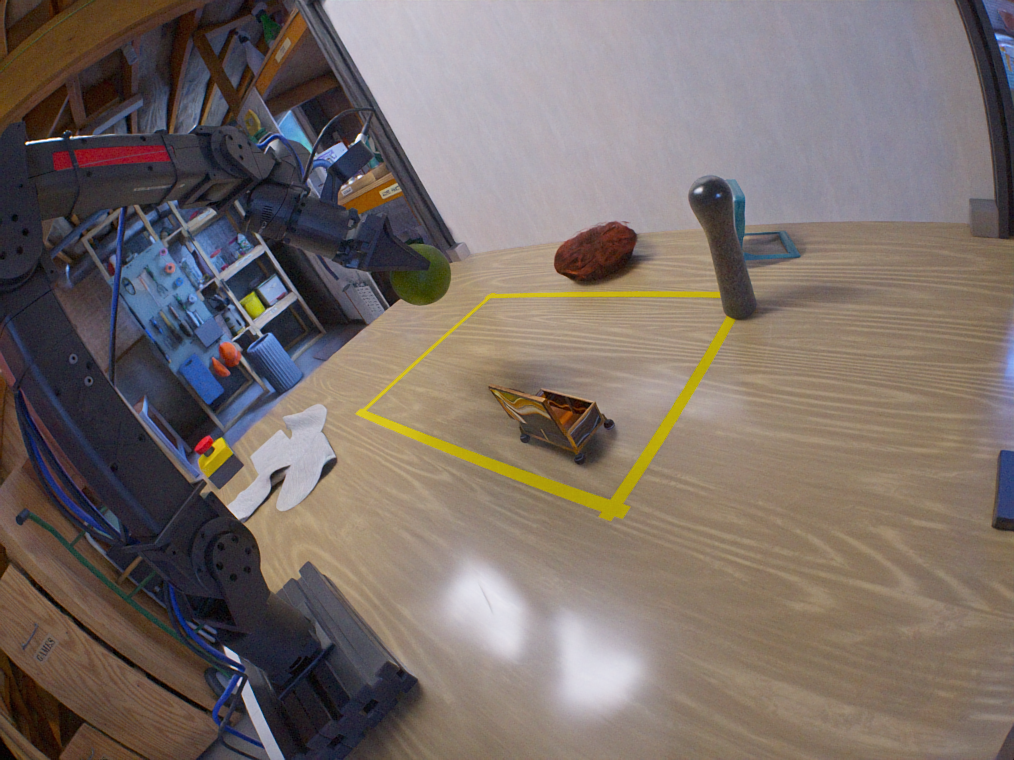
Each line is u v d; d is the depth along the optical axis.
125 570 1.420
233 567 0.278
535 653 0.298
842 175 0.500
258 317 4.471
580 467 0.429
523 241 1.016
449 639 0.337
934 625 0.176
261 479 0.674
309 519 0.556
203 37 1.511
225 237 4.776
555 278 0.803
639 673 0.256
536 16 0.617
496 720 0.266
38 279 0.200
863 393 0.333
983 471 0.220
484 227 1.068
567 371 0.563
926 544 0.216
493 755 0.245
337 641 0.332
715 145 0.599
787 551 0.272
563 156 0.790
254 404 4.187
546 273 0.840
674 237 0.726
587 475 0.417
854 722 0.165
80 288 3.687
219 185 0.381
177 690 1.170
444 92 0.848
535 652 0.299
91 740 0.851
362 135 0.472
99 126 1.520
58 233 2.362
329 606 0.362
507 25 0.658
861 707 0.169
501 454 0.496
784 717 0.190
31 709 1.041
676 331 0.526
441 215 1.141
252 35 2.062
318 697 0.287
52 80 0.705
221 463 0.758
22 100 0.633
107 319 3.947
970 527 0.202
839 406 0.337
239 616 0.268
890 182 0.456
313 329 5.392
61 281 3.110
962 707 0.124
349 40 0.888
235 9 1.524
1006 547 0.173
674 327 0.534
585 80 0.655
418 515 0.475
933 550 0.210
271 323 5.174
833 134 0.473
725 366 0.443
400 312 1.051
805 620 0.230
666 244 0.718
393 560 0.436
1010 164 0.294
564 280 0.779
